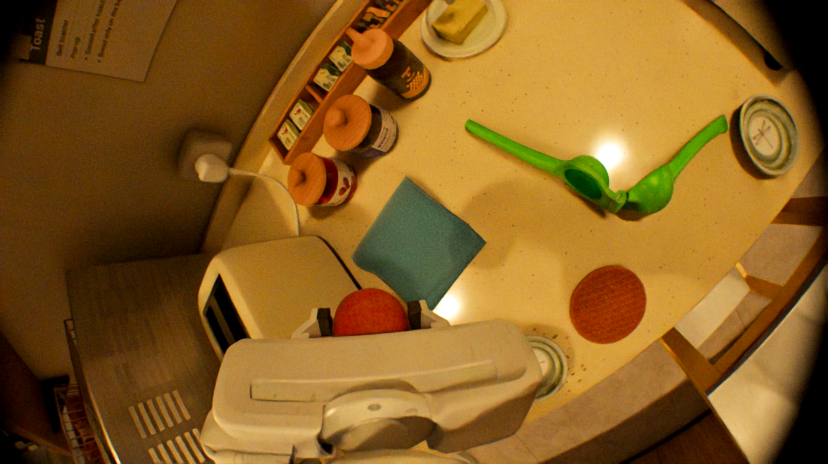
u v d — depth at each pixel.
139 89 0.259
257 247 0.347
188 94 0.326
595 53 0.249
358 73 0.391
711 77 0.175
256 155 0.510
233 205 0.569
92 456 0.196
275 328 0.283
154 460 0.200
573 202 0.287
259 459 0.105
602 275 0.270
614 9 0.223
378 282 0.422
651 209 0.208
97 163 0.276
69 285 0.240
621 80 0.239
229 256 0.309
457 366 0.154
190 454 0.240
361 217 0.428
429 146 0.368
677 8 0.177
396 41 0.281
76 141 0.227
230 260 0.304
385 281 0.404
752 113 0.147
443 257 0.363
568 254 0.294
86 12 0.135
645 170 0.240
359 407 0.121
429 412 0.129
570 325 0.295
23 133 0.153
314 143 0.459
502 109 0.317
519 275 0.324
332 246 0.459
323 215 0.464
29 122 0.153
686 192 0.215
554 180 0.296
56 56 0.138
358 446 0.137
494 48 0.311
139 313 0.314
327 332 0.217
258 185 0.551
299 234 0.477
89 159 0.260
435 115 0.360
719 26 0.151
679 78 0.199
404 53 0.286
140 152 0.329
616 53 0.235
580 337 0.289
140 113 0.286
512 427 0.135
